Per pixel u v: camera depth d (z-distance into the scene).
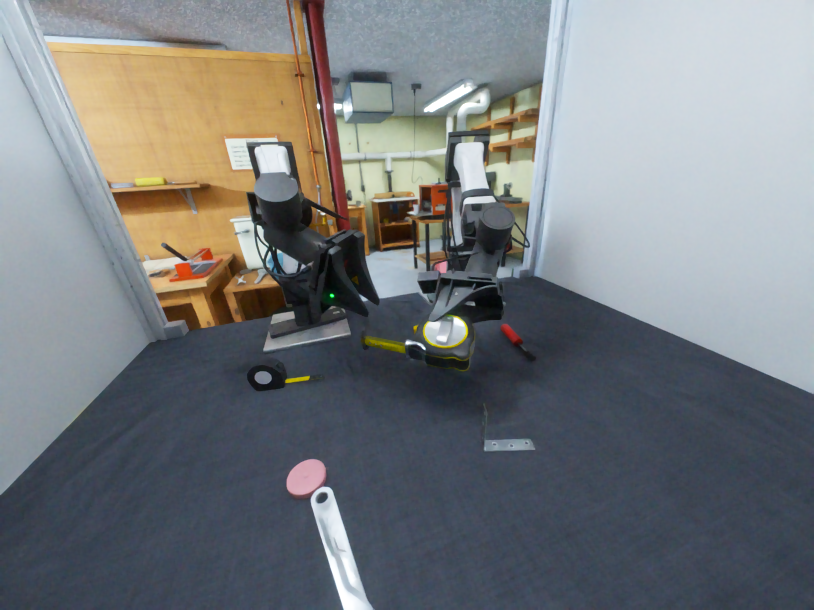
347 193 4.798
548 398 0.507
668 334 0.675
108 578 0.300
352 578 0.284
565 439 0.429
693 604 0.261
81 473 0.415
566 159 0.873
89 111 1.484
